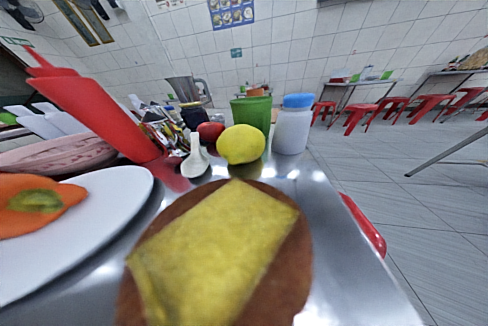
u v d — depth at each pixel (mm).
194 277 66
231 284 63
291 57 1932
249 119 214
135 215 126
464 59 1692
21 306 76
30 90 2594
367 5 1465
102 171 189
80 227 114
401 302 64
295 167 171
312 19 1606
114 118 164
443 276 481
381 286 70
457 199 743
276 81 2221
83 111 144
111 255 96
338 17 1564
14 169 148
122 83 2662
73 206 138
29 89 2583
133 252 86
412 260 528
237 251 74
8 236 98
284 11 1587
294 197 128
